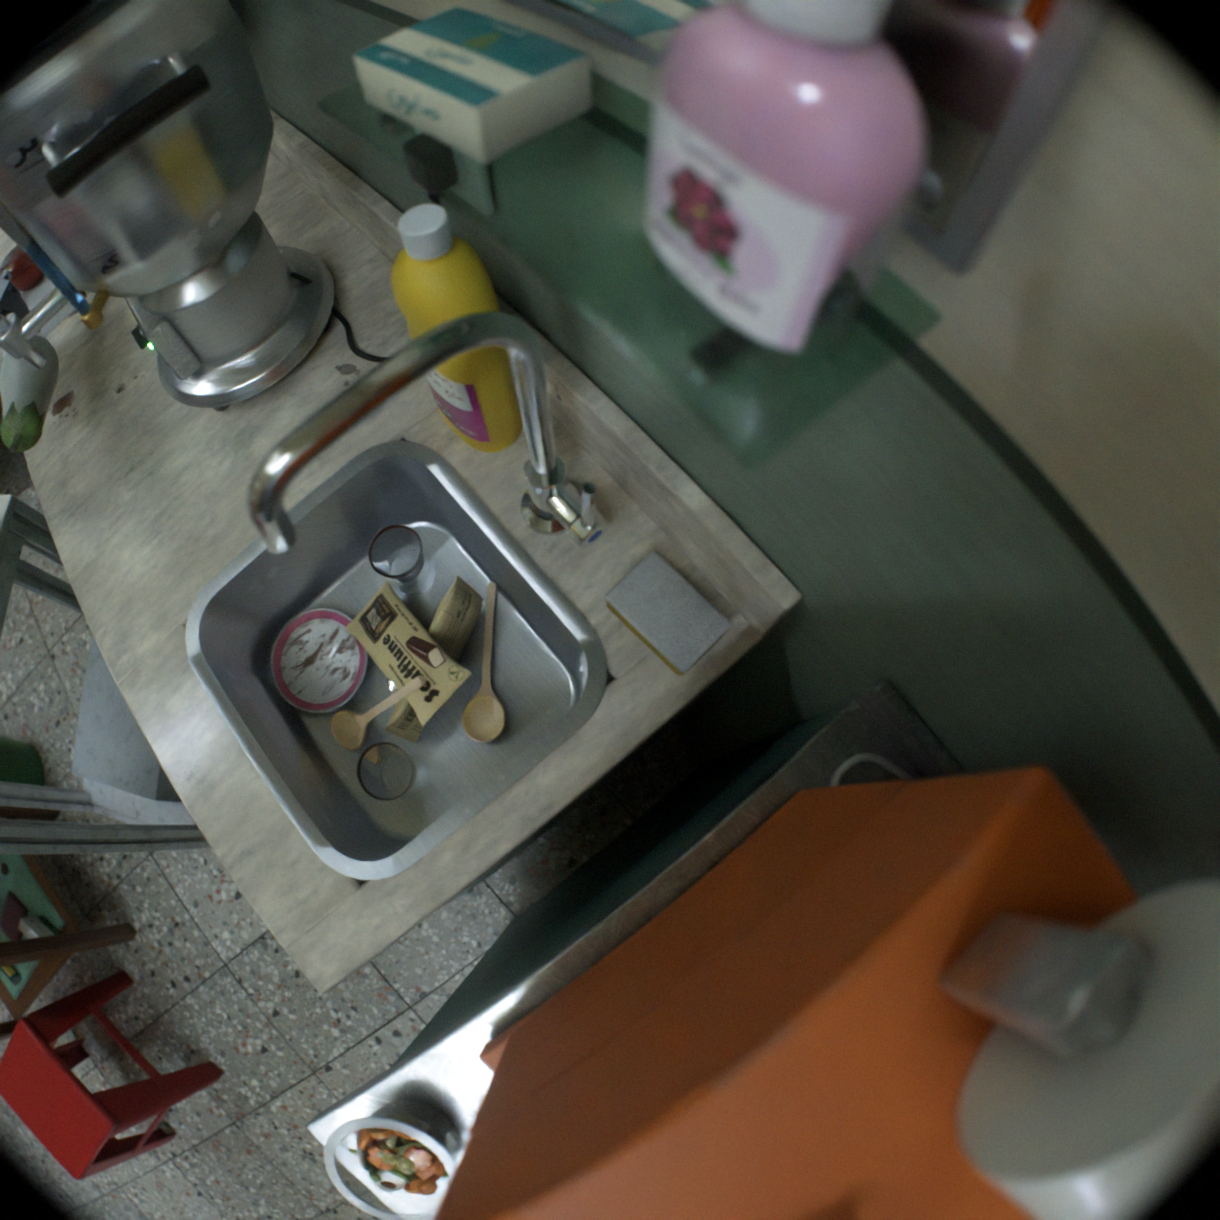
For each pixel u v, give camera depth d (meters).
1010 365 0.222
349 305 0.685
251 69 0.372
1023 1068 0.139
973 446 0.270
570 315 0.505
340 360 0.668
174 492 0.635
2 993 1.073
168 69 0.287
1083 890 0.192
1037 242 0.173
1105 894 0.191
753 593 0.546
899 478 0.331
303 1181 1.161
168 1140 1.140
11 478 1.579
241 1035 1.254
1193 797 0.260
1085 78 0.113
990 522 0.292
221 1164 1.156
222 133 0.372
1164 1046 0.101
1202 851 0.270
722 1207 0.168
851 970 0.190
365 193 0.618
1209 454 0.164
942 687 0.432
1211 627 0.203
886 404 0.300
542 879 1.357
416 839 0.559
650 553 0.588
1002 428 0.248
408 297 0.443
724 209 0.167
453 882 0.553
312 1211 1.137
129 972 1.274
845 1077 0.180
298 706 0.694
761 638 0.604
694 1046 0.217
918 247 0.217
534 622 0.722
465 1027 0.478
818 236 0.154
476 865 0.557
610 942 0.496
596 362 0.531
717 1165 0.173
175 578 0.614
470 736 0.695
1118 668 0.269
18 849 0.687
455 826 0.562
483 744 0.708
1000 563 0.304
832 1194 0.168
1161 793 0.283
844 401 0.325
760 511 0.487
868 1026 0.184
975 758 0.453
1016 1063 0.143
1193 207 0.115
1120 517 0.219
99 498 0.635
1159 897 0.150
